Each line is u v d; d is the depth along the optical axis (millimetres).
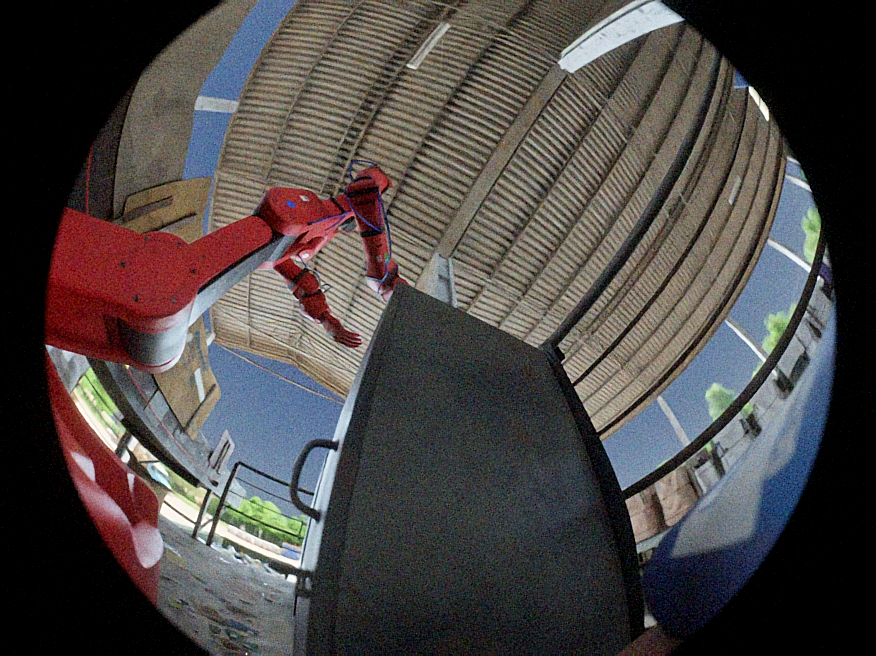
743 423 1409
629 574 166
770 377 1069
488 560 171
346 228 998
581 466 353
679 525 66
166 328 180
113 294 89
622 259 527
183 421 810
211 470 1196
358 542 144
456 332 495
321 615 75
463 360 431
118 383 311
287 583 939
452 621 105
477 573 156
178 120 208
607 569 181
